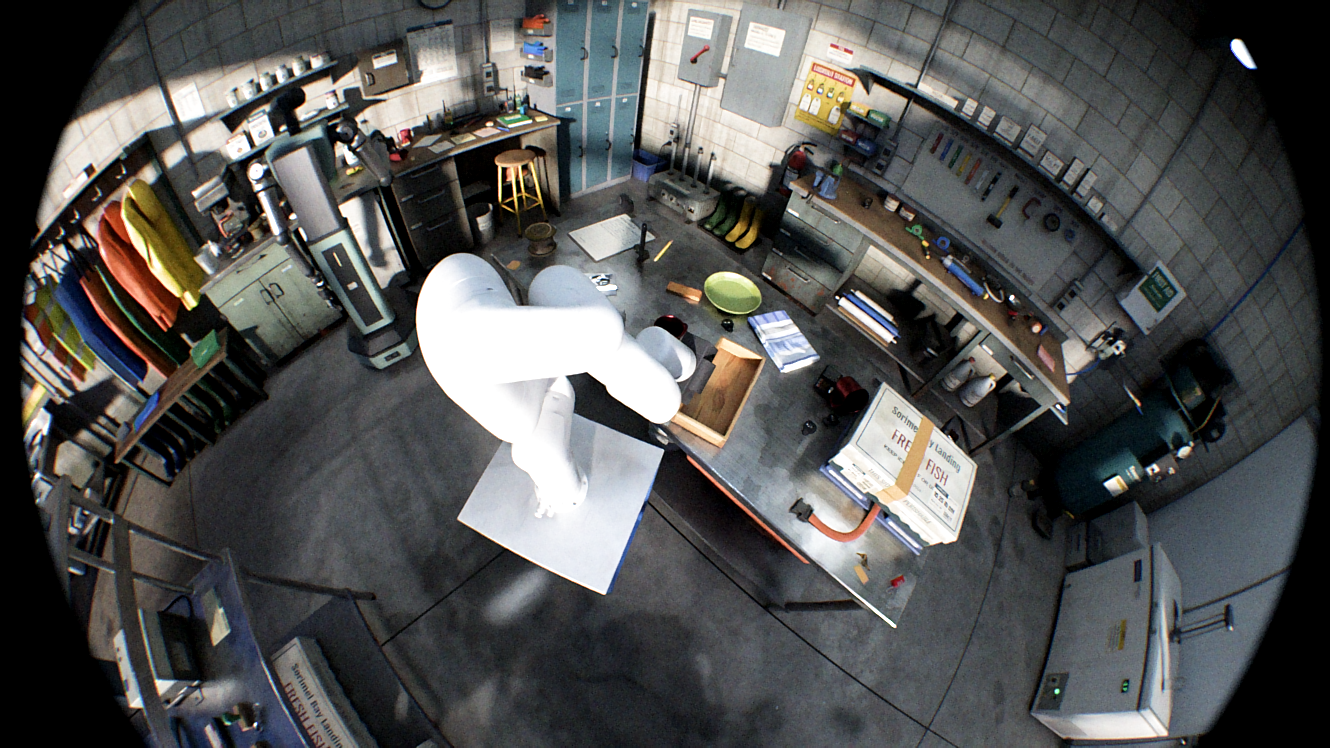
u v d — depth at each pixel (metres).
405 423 1.640
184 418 0.994
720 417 0.949
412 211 1.848
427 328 0.349
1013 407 2.134
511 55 2.036
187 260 0.906
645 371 0.524
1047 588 1.423
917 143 1.799
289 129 0.796
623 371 0.511
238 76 0.689
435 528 1.373
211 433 1.197
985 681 1.099
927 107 1.608
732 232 2.979
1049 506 1.830
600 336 0.365
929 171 1.839
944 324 2.335
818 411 1.017
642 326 1.112
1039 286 1.623
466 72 1.895
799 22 1.670
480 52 1.850
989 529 1.702
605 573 0.686
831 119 2.093
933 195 1.910
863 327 2.302
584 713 1.025
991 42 1.066
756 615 1.372
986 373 2.222
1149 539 1.089
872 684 1.166
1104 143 0.880
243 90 0.740
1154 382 1.073
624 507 0.781
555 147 2.383
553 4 1.638
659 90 2.932
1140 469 1.002
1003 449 2.110
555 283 0.384
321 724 0.487
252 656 0.316
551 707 1.017
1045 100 1.036
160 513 0.728
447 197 1.988
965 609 1.387
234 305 1.133
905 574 0.742
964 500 0.732
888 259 2.432
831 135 2.194
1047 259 1.504
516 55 2.064
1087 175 1.002
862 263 2.616
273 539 1.057
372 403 1.659
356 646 0.809
